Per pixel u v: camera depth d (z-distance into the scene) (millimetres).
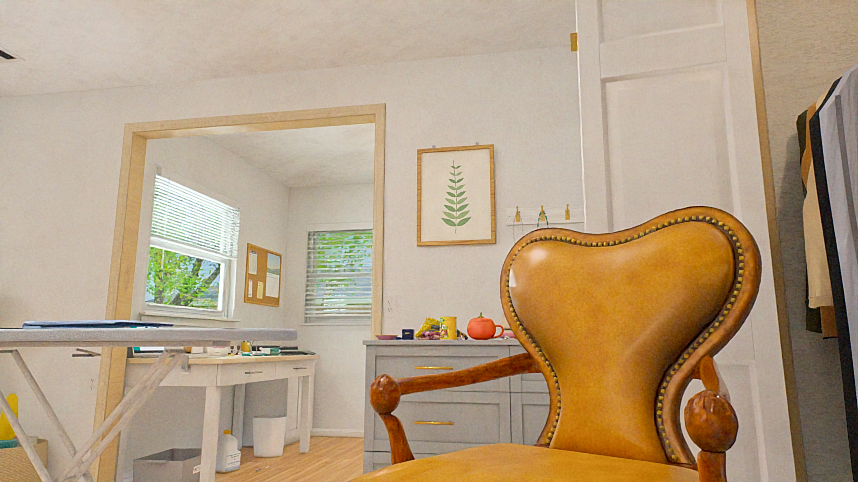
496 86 3235
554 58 3196
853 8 1796
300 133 4533
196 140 4483
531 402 2448
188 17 2946
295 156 5084
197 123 3569
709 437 716
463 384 1220
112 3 2835
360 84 3405
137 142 3687
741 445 1474
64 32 3102
